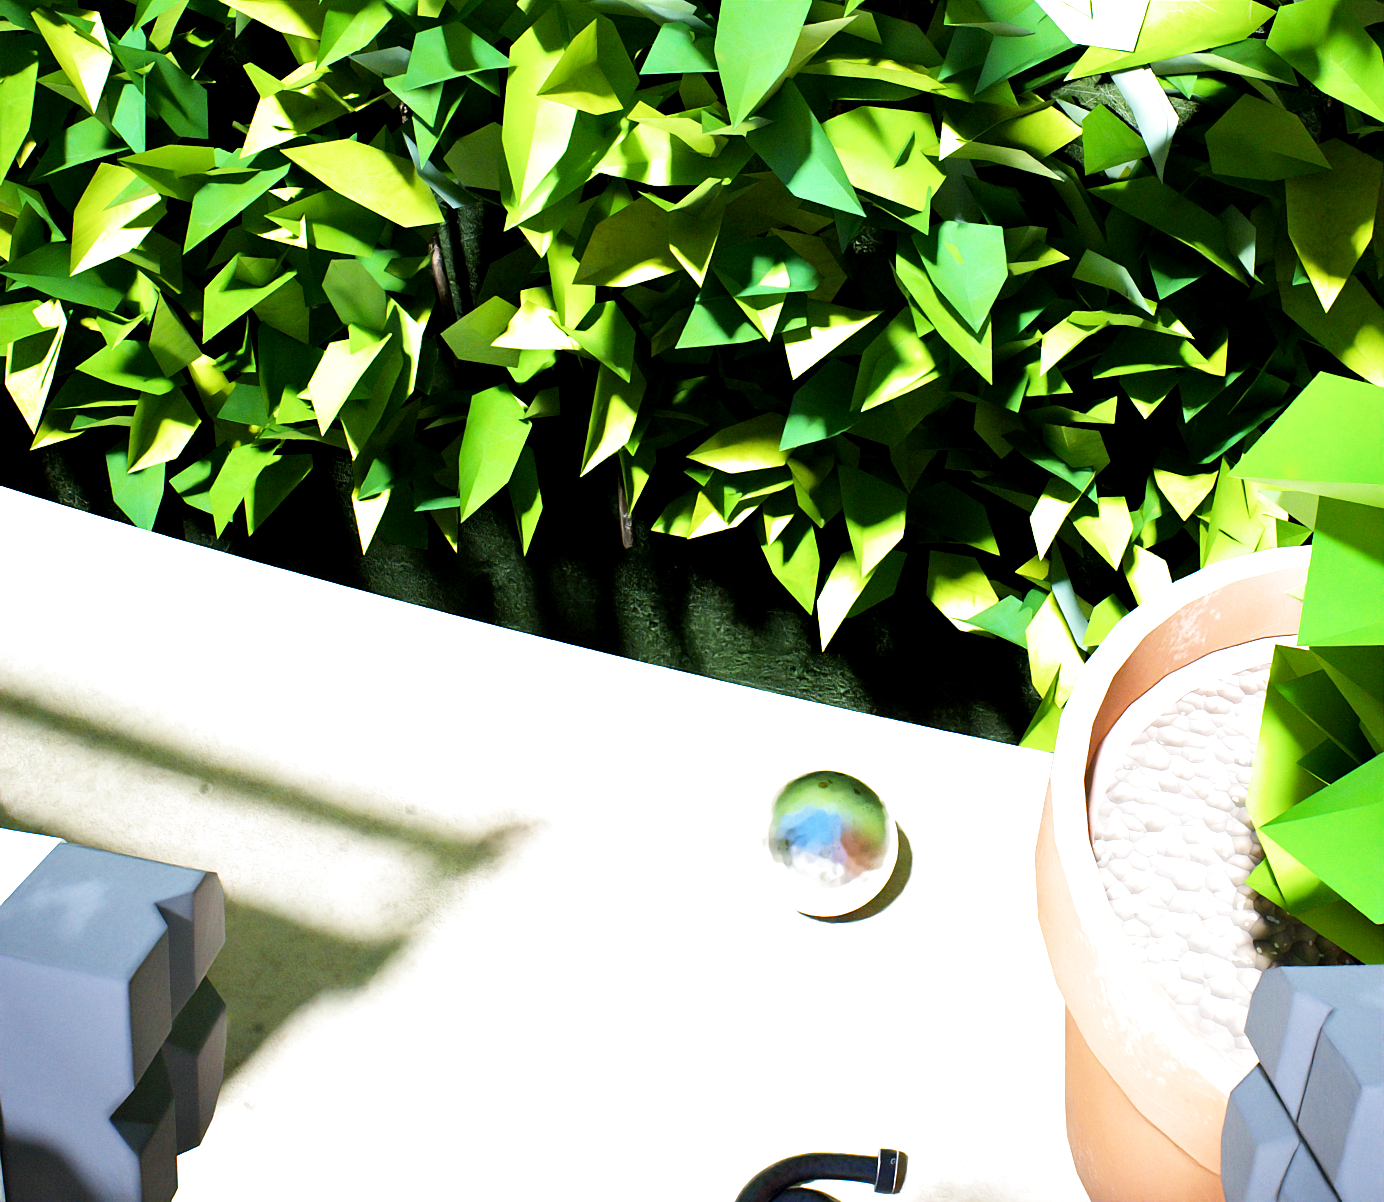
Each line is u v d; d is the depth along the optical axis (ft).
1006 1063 1.393
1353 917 0.892
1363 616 0.637
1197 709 1.261
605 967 1.444
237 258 2.382
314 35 2.126
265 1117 1.269
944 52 2.072
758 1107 1.338
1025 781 1.672
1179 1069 0.922
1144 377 2.379
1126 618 1.221
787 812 1.455
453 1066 1.339
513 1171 1.262
